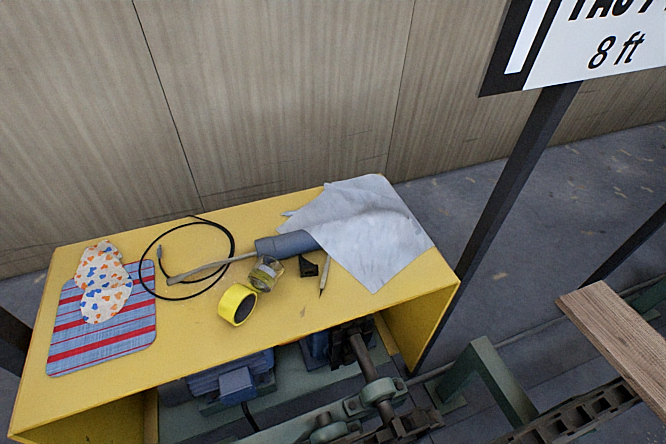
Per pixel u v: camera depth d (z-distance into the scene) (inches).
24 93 51.69
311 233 30.13
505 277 76.54
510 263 79.28
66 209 67.30
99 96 55.62
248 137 70.79
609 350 32.34
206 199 77.94
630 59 21.72
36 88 51.80
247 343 25.45
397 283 29.38
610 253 82.00
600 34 19.30
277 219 34.32
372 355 47.59
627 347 32.58
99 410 32.03
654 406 29.47
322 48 63.30
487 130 95.73
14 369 28.49
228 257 30.60
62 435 26.04
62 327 25.85
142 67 54.95
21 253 70.48
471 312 70.35
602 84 99.55
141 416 40.84
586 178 101.95
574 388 60.37
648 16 19.64
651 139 117.95
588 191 97.80
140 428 39.77
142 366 24.11
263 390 42.26
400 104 78.74
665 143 116.40
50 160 59.81
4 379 59.44
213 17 53.66
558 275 77.20
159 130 63.09
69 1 46.29
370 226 31.48
